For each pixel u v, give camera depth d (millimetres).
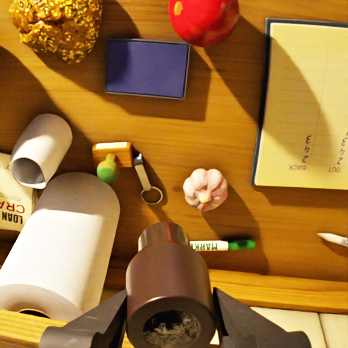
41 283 372
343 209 439
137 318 161
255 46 376
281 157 424
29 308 394
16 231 655
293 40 345
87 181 528
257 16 357
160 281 162
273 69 371
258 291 515
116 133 497
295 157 417
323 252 485
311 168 416
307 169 419
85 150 526
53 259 400
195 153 476
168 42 399
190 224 538
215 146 461
